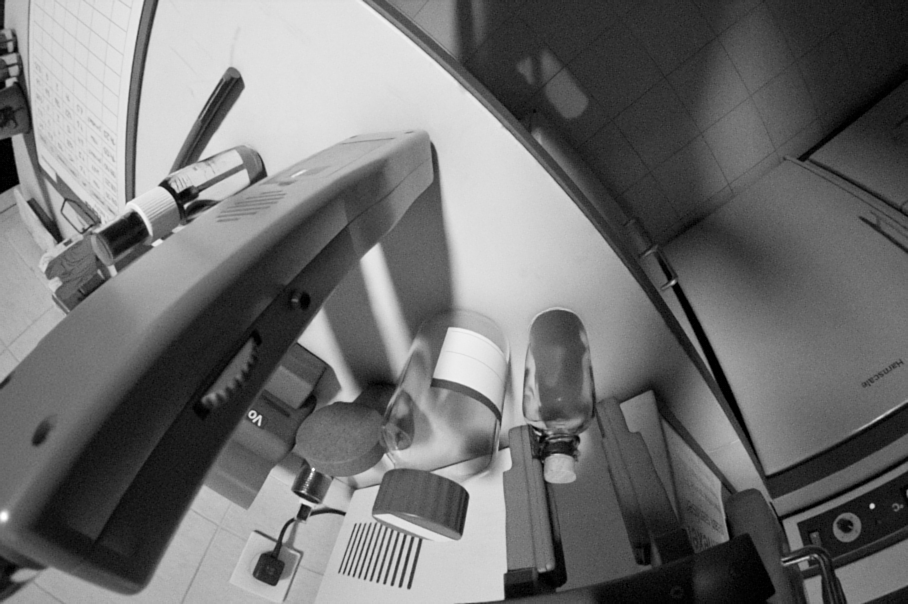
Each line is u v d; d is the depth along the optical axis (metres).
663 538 0.081
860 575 0.212
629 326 0.202
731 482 0.324
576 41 0.731
